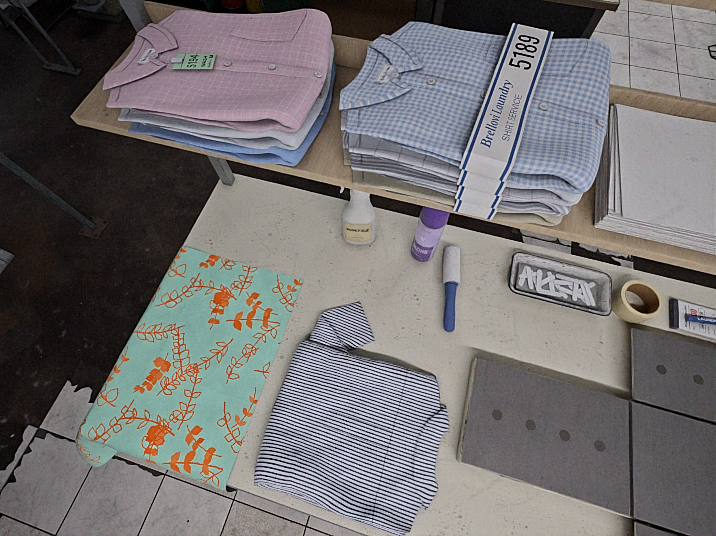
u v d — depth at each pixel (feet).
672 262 1.605
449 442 2.638
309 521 4.906
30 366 5.817
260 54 1.791
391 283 3.161
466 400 2.714
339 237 3.357
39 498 5.057
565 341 2.932
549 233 1.673
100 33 9.300
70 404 5.568
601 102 1.461
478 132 1.369
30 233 6.848
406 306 3.072
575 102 1.466
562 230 1.637
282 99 1.582
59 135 7.866
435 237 2.820
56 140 7.807
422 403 2.693
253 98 1.630
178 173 7.396
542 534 2.403
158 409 2.754
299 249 3.311
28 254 6.662
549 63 1.533
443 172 1.468
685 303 3.008
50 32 9.342
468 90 1.534
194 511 4.971
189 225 6.876
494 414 2.560
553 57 1.535
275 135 1.634
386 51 1.667
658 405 2.573
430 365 2.867
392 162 1.619
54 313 6.183
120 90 1.746
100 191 7.233
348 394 2.716
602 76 1.466
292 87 1.657
